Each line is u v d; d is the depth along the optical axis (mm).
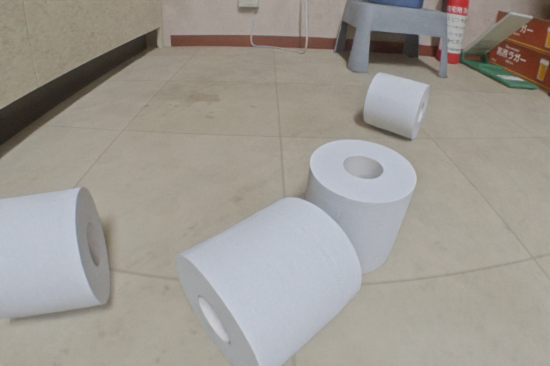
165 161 455
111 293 238
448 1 1044
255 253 176
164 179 413
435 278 252
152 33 1243
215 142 515
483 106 685
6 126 482
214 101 686
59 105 651
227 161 461
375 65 1022
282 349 146
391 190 241
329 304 172
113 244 295
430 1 1133
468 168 430
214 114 621
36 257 172
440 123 590
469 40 1187
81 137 513
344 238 197
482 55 1134
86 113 612
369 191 241
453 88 815
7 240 170
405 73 943
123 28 859
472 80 906
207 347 200
